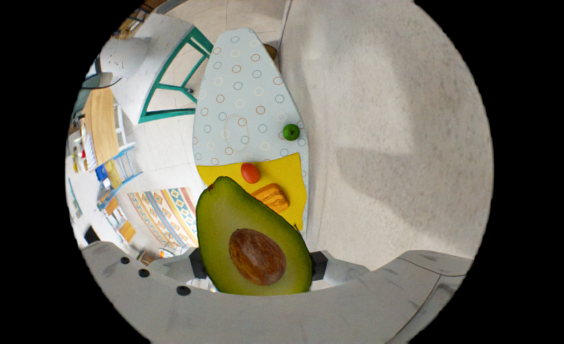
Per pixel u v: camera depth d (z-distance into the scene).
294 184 0.421
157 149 1.099
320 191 0.438
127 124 0.866
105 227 0.744
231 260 0.061
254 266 0.053
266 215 0.085
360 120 0.182
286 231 0.082
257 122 0.334
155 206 1.420
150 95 0.242
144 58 0.150
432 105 0.051
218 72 0.263
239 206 0.083
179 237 1.729
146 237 1.796
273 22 0.705
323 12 0.137
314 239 0.555
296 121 0.342
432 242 0.053
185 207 1.453
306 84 0.408
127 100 0.196
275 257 0.059
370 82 0.131
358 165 0.209
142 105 0.232
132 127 0.908
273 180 0.409
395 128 0.113
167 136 1.064
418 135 0.080
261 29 0.738
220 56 0.243
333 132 0.290
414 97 0.071
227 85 0.283
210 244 0.063
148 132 0.996
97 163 0.335
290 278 0.063
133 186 1.241
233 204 0.083
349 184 0.247
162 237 1.749
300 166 0.397
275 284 0.059
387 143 0.132
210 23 0.609
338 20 0.118
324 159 0.372
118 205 1.229
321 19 0.160
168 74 0.784
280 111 0.327
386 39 0.064
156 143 1.069
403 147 0.105
